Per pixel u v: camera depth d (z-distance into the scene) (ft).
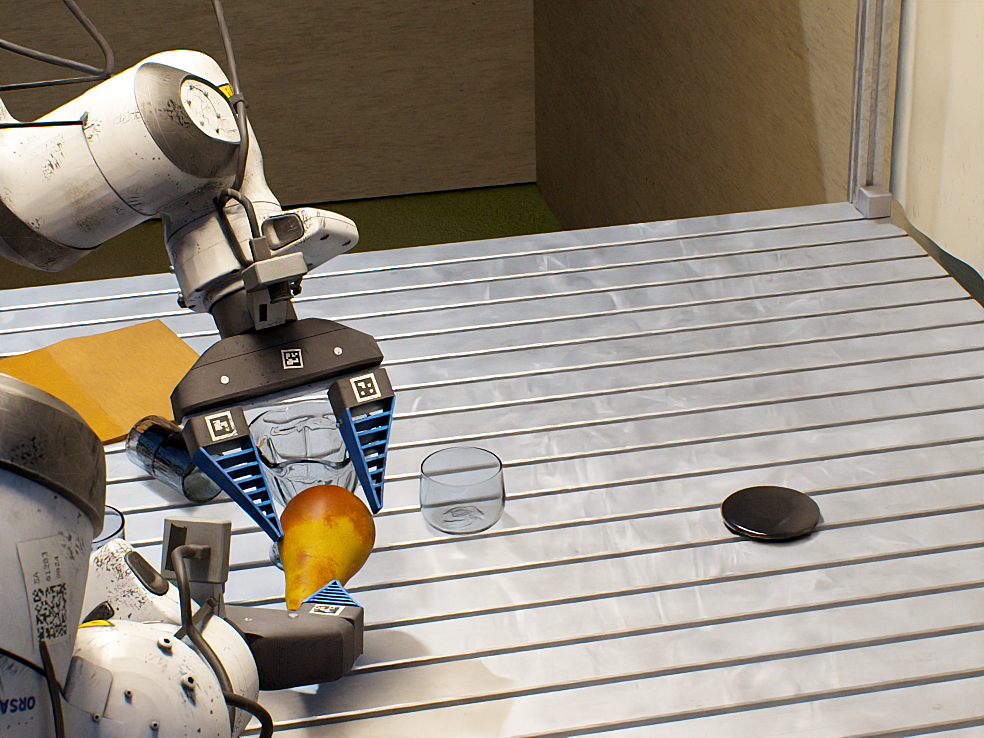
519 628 5.173
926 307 6.774
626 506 5.690
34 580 2.466
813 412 6.148
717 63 10.487
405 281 7.063
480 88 14.902
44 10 14.065
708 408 6.198
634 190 12.440
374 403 4.987
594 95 13.184
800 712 4.834
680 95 11.223
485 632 5.161
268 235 4.868
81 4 14.096
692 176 11.165
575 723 4.818
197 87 4.790
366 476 4.919
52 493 2.519
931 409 6.149
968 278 7.671
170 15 14.246
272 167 14.852
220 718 2.724
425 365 6.490
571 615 5.219
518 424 6.128
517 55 14.850
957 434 6.006
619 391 6.320
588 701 4.893
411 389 6.376
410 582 5.395
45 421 2.530
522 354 6.542
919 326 6.653
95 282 7.121
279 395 4.930
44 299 7.007
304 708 4.897
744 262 7.132
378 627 5.220
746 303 6.836
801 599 5.257
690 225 7.434
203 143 4.715
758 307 6.807
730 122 10.379
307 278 7.130
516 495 5.770
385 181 15.064
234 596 5.337
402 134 14.936
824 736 4.750
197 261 4.907
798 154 9.409
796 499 5.631
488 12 14.673
